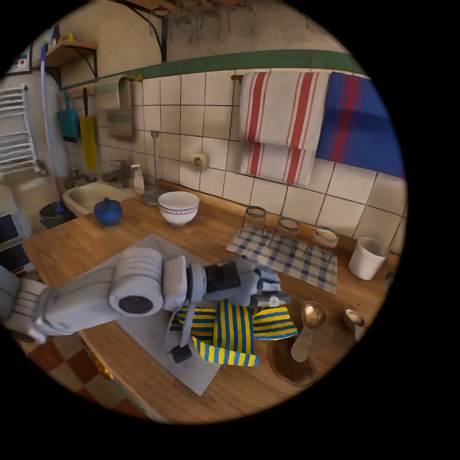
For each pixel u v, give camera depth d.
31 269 1.543
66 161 1.571
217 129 0.686
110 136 1.029
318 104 0.409
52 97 1.333
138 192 0.990
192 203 0.686
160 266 0.220
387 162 0.390
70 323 0.219
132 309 0.195
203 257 0.519
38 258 0.482
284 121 0.472
